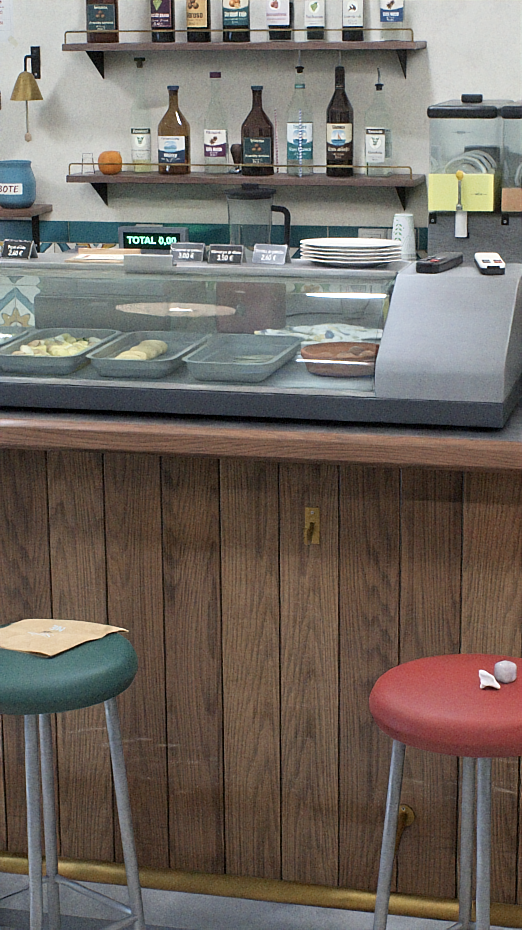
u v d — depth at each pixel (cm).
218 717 360.8
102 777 370.0
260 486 347.9
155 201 580.0
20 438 342.4
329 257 354.5
